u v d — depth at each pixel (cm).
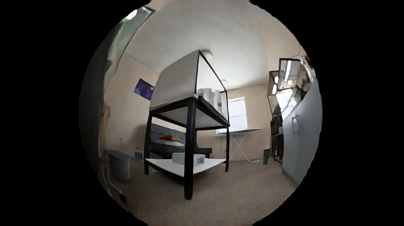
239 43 138.1
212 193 56.6
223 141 275.8
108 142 96.7
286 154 53.2
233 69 221.8
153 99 110.4
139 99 186.5
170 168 69.0
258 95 254.3
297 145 32.5
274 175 57.5
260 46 125.2
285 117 66.7
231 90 317.2
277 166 82.5
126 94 153.7
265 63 169.1
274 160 123.3
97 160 22.0
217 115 105.2
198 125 166.7
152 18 67.3
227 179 91.7
